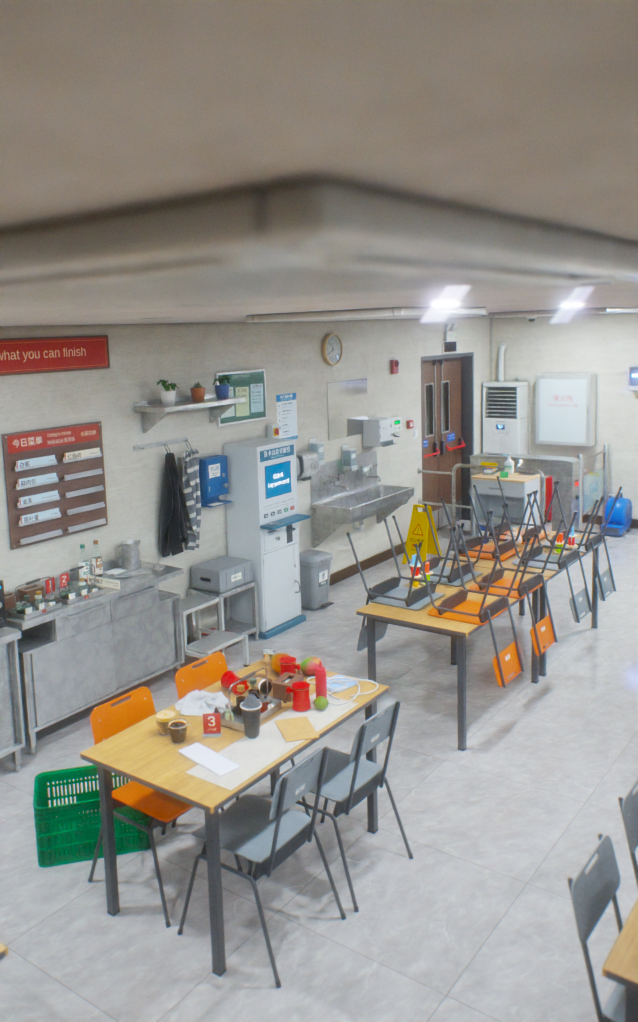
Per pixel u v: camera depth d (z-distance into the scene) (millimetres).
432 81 348
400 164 522
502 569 5839
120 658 5701
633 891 3748
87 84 335
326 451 8223
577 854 4022
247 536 6980
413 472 9633
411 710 5598
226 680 4160
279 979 3280
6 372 5333
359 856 4067
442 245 676
